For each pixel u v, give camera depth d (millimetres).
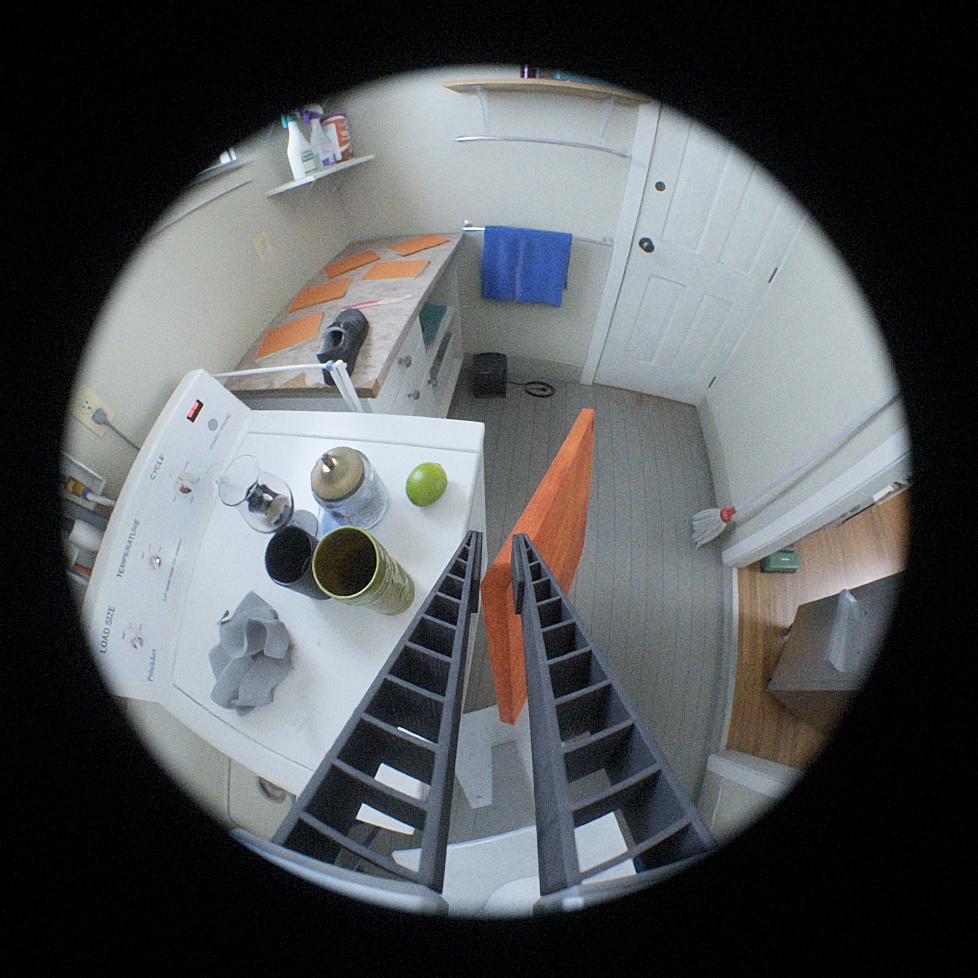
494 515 1481
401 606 397
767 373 1041
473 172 834
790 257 700
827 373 660
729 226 751
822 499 705
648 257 1040
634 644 1203
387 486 511
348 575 361
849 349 531
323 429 570
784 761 780
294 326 788
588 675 57
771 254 760
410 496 460
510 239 1045
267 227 638
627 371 1687
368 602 303
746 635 1156
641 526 1442
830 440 630
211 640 384
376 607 346
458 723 53
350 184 863
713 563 1340
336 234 1008
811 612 950
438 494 465
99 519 302
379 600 327
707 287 1061
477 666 1192
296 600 428
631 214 871
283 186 545
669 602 1274
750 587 1265
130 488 348
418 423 568
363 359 705
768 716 932
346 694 369
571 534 232
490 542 1426
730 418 1393
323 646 399
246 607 397
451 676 51
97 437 328
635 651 1189
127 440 404
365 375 678
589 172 759
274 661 347
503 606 114
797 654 879
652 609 1266
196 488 480
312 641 401
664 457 1610
